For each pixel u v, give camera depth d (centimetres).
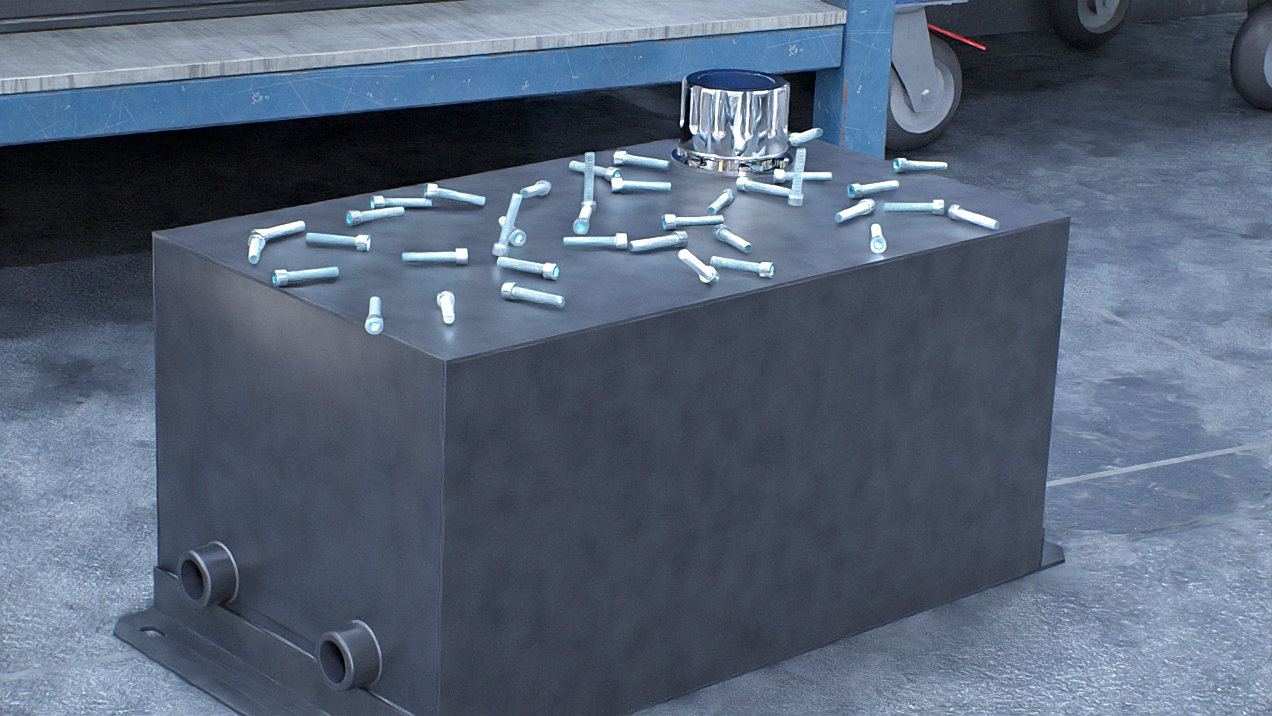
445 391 145.2
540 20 238.1
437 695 150.9
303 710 159.2
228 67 219.5
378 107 227.1
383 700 154.7
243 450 161.1
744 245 164.3
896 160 183.7
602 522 155.4
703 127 181.2
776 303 160.0
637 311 153.7
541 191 174.0
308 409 155.2
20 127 212.6
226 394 161.4
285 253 161.4
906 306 167.5
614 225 169.6
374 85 226.3
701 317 156.2
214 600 163.9
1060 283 176.8
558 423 151.1
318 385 154.0
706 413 158.6
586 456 153.2
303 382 155.1
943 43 284.0
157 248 164.2
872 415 168.1
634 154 185.8
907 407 170.1
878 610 173.5
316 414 154.7
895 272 166.1
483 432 147.7
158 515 169.9
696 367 157.0
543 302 153.6
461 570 149.3
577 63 235.1
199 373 163.2
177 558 169.1
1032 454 179.6
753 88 181.2
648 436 156.0
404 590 151.4
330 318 151.9
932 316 169.4
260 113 222.1
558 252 163.8
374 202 169.9
